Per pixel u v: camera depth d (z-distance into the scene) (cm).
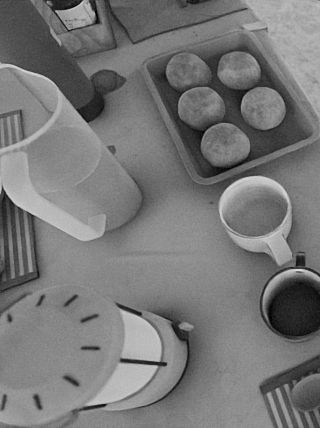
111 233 49.5
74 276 46.6
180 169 54.8
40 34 45.8
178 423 39.5
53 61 48.7
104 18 65.3
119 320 27.0
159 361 35.7
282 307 45.3
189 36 69.1
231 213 49.8
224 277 47.3
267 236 43.3
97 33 63.0
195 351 42.9
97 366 24.7
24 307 25.9
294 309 45.2
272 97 55.8
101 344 25.3
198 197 52.7
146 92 61.9
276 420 39.6
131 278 46.8
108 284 46.3
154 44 67.7
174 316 44.7
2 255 47.1
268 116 55.8
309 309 45.3
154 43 67.9
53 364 23.8
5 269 46.3
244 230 49.8
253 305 45.8
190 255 48.5
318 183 54.6
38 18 45.4
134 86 62.5
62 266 47.1
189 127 57.0
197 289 46.4
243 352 43.1
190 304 45.5
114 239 49.1
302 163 56.2
